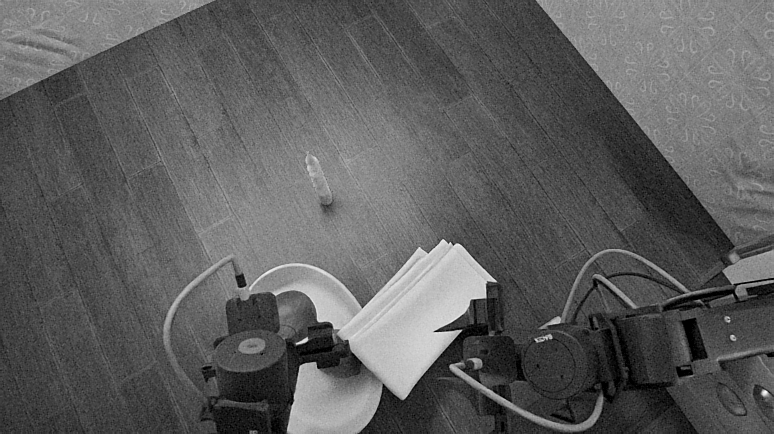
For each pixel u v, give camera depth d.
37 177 0.811
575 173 0.836
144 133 0.841
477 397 0.509
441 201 0.815
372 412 0.660
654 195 0.827
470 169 0.834
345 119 0.858
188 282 0.763
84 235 0.782
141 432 0.694
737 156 0.709
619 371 0.430
